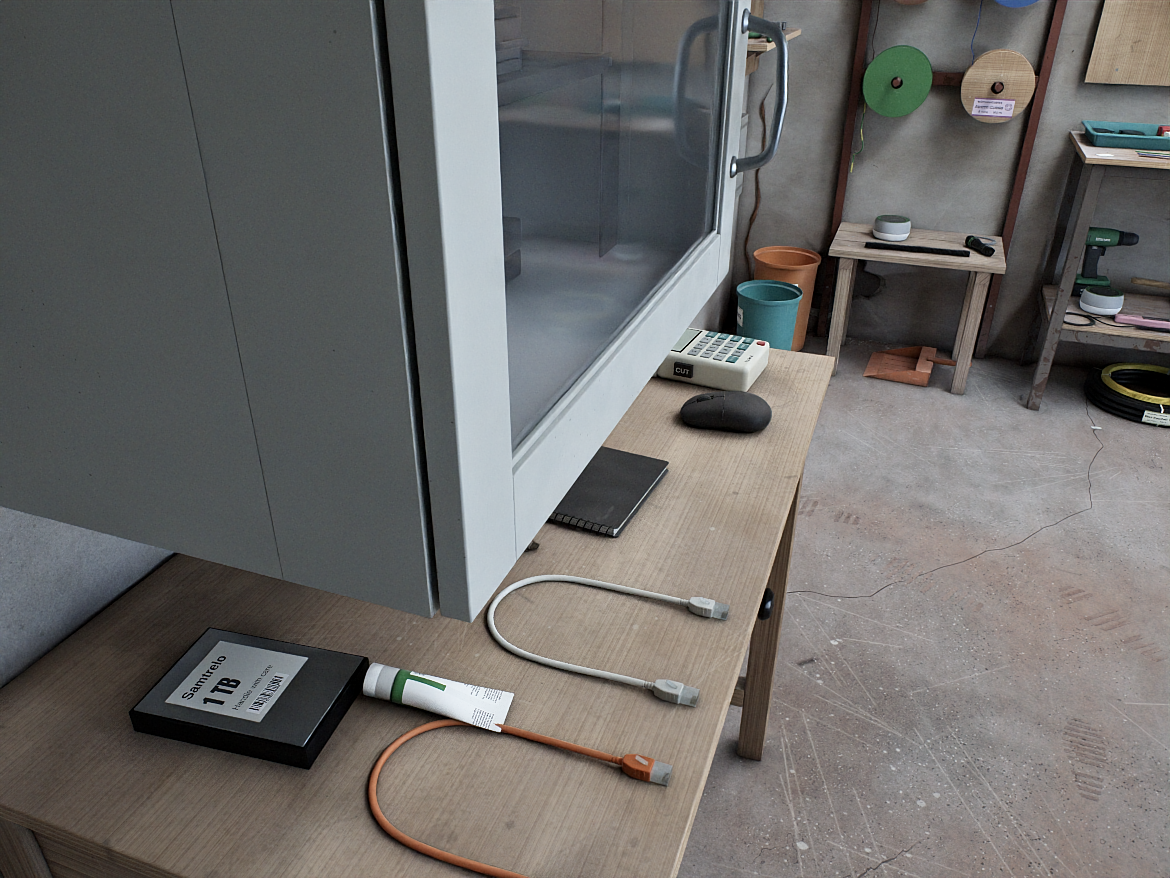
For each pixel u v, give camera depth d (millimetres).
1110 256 3004
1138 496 2440
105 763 646
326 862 577
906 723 1717
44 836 685
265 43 340
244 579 836
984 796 1568
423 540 430
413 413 399
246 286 397
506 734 672
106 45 366
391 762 648
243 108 356
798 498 1376
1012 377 3123
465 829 599
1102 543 2244
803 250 3295
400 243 365
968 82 2799
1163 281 2982
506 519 466
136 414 461
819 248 3326
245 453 446
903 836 1496
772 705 1755
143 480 483
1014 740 1681
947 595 2059
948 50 2898
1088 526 2311
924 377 3034
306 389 412
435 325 373
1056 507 2389
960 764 1630
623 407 644
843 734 1691
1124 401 2828
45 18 370
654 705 699
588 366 590
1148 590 2080
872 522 2322
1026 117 2907
